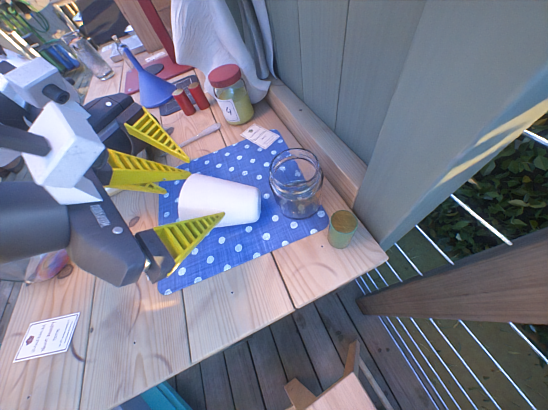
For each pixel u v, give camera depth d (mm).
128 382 216
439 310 338
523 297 196
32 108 216
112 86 690
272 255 273
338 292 964
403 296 442
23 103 209
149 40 776
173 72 635
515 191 660
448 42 92
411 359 791
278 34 324
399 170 159
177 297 255
